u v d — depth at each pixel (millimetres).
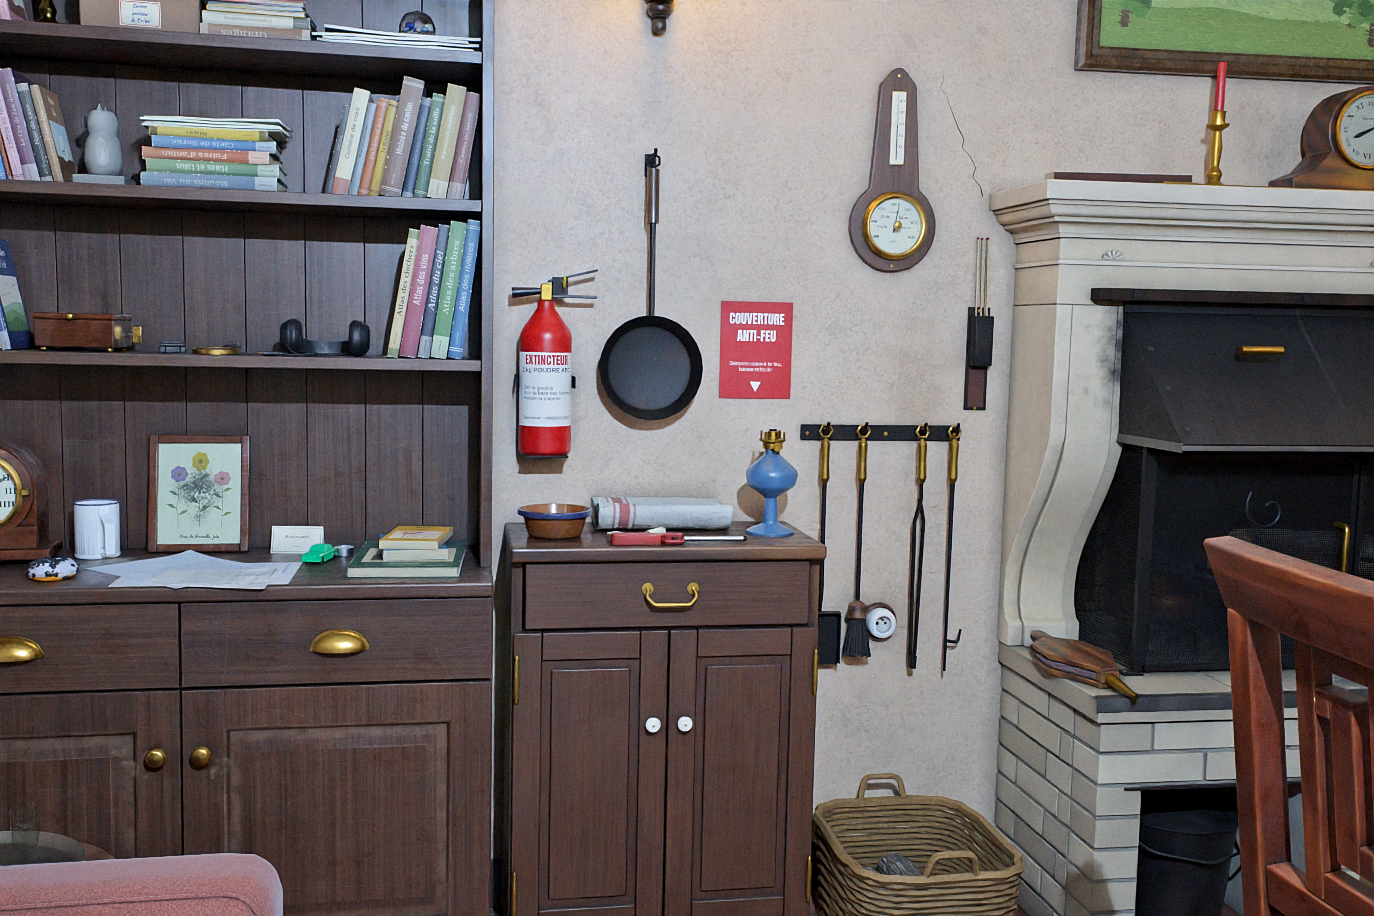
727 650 2497
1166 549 2843
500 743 2754
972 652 2923
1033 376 2747
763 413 2778
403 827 2345
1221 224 2651
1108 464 2728
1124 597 2880
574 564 2426
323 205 2341
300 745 2299
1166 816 2680
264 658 2268
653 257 2634
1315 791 1217
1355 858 1172
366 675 2303
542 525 2479
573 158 2650
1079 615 2901
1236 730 1320
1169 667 2672
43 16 2303
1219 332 2667
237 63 2423
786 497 2807
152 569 2364
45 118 2321
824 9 2708
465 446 2662
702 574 2472
